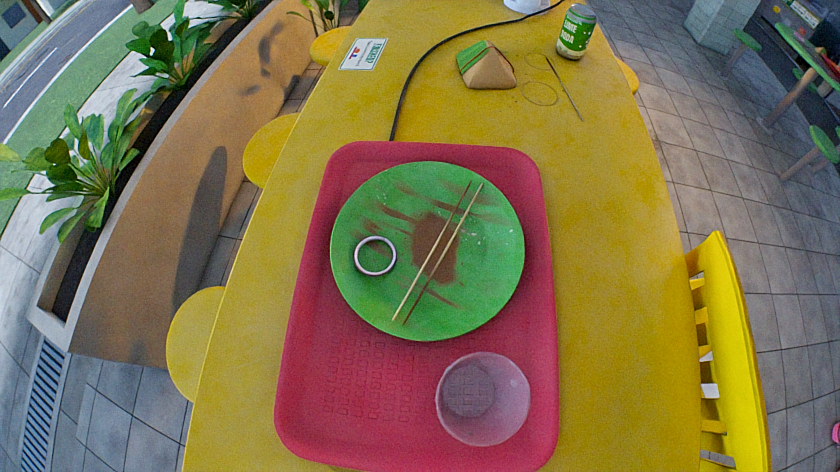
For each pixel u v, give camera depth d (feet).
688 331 1.029
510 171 1.401
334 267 1.107
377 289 1.115
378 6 2.313
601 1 7.958
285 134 2.931
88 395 2.692
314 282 1.137
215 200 3.862
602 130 1.571
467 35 2.033
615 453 0.834
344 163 1.409
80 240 2.399
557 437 0.827
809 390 2.428
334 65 1.872
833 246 3.617
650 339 1.030
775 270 3.510
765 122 5.225
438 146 1.403
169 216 3.024
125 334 2.352
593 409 0.924
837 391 2.242
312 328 1.070
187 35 3.056
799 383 2.534
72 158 2.291
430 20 2.153
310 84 5.570
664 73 6.008
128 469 2.298
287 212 1.335
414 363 1.017
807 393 2.415
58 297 2.050
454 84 1.740
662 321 1.061
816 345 2.751
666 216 1.301
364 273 1.115
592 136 1.546
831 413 2.098
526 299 1.119
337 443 0.867
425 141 1.520
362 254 1.183
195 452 0.826
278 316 1.111
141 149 3.026
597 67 1.883
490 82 1.683
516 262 1.114
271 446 0.872
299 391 0.951
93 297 1.982
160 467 2.409
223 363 1.010
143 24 2.789
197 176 3.439
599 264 1.196
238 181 4.348
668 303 1.096
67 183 1.878
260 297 1.146
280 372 0.940
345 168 1.412
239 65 3.832
